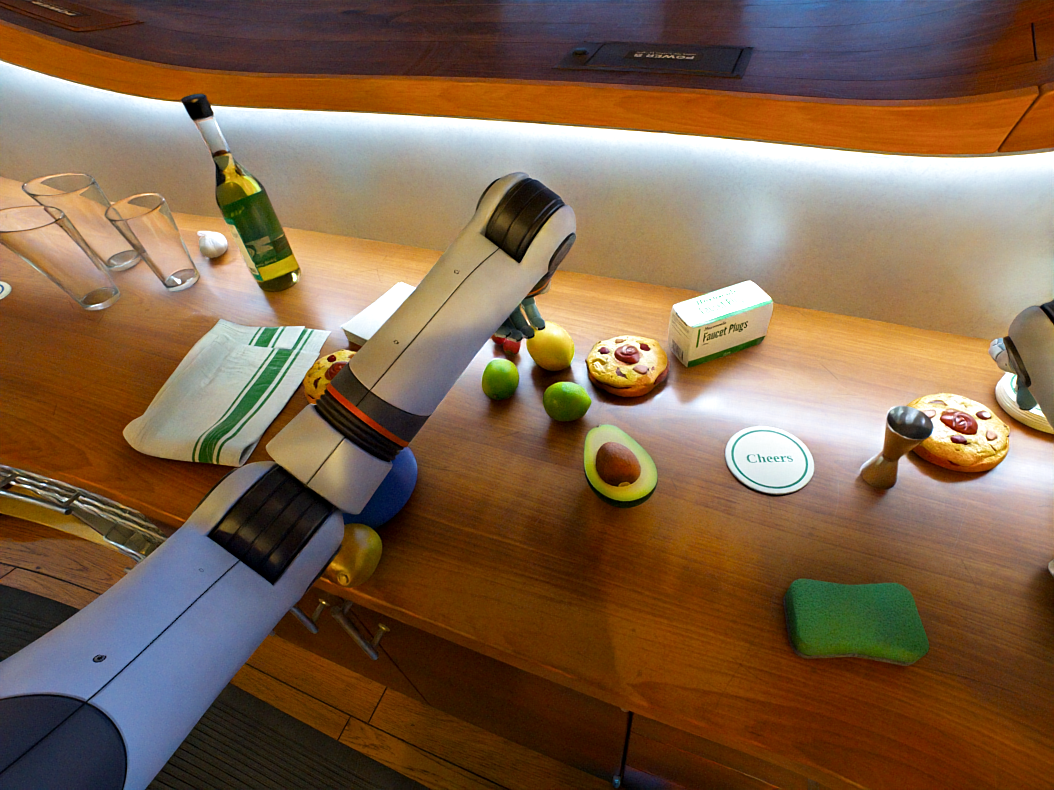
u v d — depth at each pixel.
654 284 0.873
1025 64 0.589
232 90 0.877
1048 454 0.612
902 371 0.710
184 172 1.091
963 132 0.573
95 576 1.526
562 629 0.532
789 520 0.587
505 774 1.136
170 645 0.281
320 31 0.991
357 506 0.420
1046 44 0.606
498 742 1.177
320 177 0.971
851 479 0.612
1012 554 0.541
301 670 1.311
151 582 0.305
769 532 0.580
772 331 0.780
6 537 1.645
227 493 0.377
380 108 0.805
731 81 0.659
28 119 1.157
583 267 0.900
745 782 0.682
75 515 1.283
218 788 1.162
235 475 0.391
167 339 0.890
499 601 0.556
